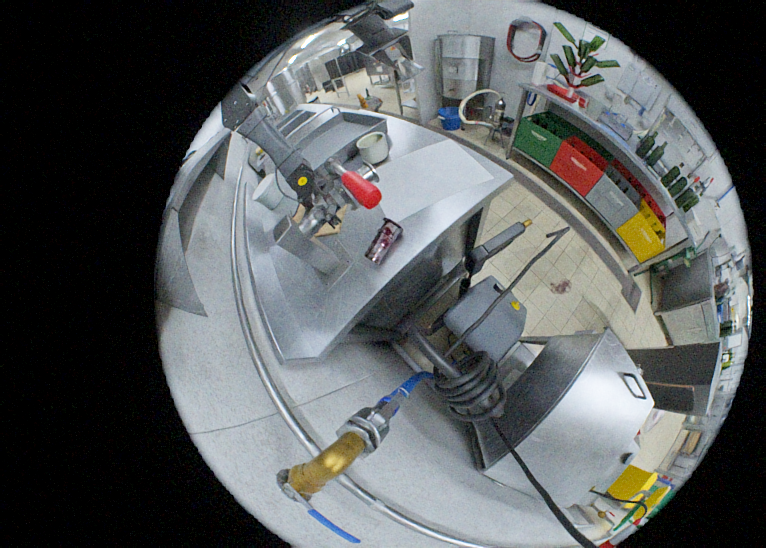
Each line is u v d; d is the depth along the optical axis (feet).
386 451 0.947
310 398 0.812
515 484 0.894
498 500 1.012
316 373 1.053
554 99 2.259
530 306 4.111
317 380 1.006
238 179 0.964
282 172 0.721
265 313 0.785
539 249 4.431
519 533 0.516
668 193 1.740
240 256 0.854
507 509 0.889
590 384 1.083
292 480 0.207
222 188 0.640
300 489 0.194
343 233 1.243
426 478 0.920
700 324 1.884
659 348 2.463
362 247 1.214
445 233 1.300
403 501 0.580
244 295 0.753
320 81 8.967
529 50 1.862
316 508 0.207
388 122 1.619
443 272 2.912
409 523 0.383
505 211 4.667
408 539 0.288
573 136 3.366
